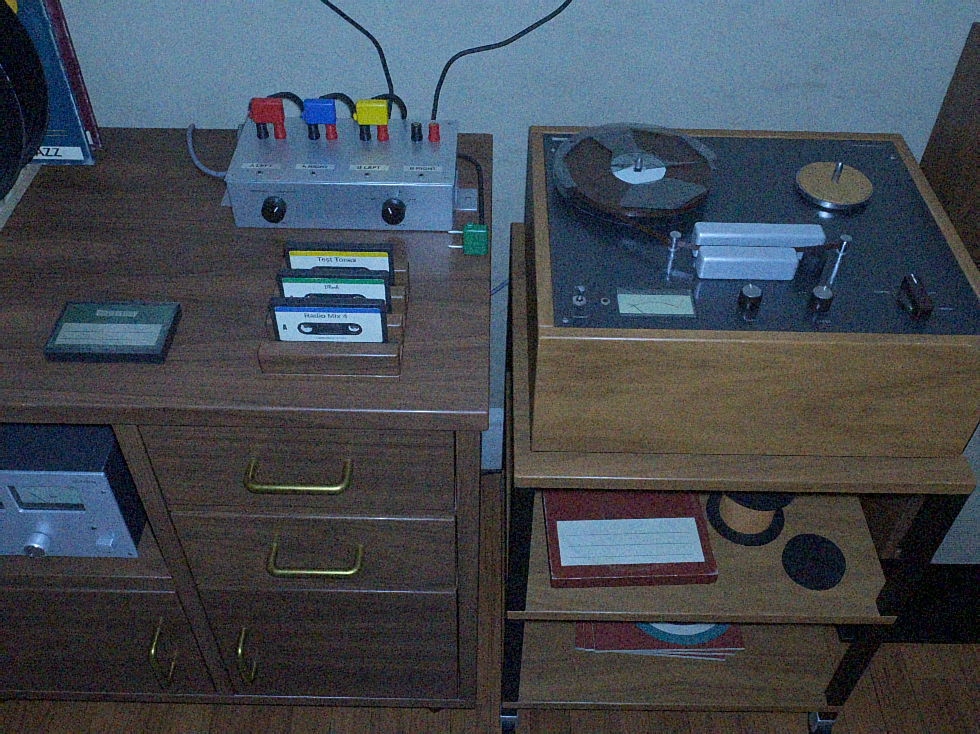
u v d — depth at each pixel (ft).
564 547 3.768
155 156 3.674
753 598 3.715
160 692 4.030
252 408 2.744
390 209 3.228
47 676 3.944
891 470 3.124
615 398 2.925
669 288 2.921
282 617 3.592
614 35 3.749
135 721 4.431
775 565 3.825
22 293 3.085
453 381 2.831
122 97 3.954
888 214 3.225
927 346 2.760
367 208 3.289
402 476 2.992
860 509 4.032
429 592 3.465
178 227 3.351
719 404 2.939
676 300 2.923
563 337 2.751
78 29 3.746
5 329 2.961
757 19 3.696
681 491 3.977
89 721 4.427
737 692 4.237
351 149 3.354
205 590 3.466
